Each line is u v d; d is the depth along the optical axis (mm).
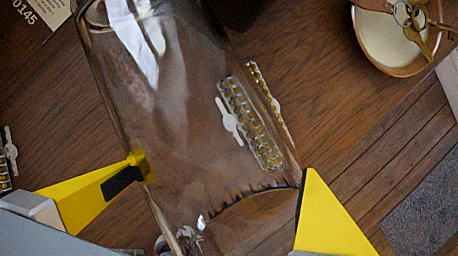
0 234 60
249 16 187
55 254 52
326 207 78
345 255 53
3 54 214
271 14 245
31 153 233
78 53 226
